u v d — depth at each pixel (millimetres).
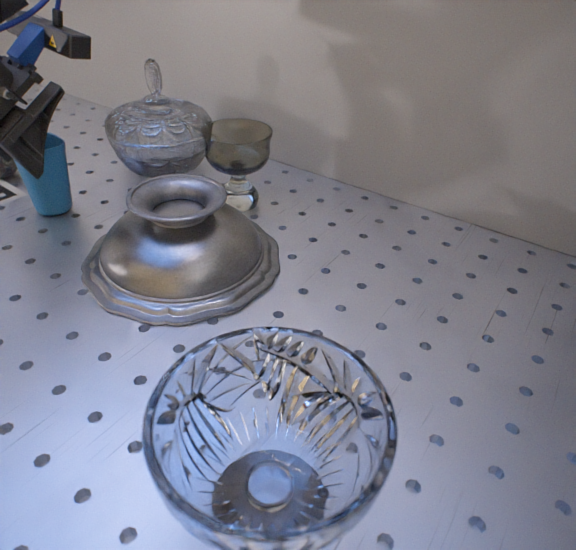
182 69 887
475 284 596
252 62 794
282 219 705
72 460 390
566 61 553
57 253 617
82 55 577
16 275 578
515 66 584
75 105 1065
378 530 354
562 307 567
